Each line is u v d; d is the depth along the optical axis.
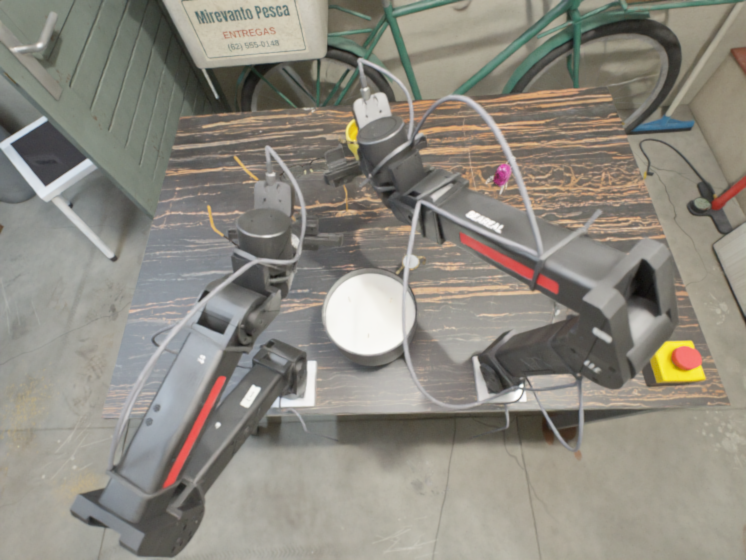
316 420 1.456
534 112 0.987
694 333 0.728
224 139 1.029
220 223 0.915
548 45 1.351
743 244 1.456
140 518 0.370
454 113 1.006
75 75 0.981
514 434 1.385
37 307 1.750
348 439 1.420
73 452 1.473
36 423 1.530
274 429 1.454
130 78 1.205
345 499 1.340
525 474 1.337
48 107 0.875
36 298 1.770
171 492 0.406
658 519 1.250
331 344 0.772
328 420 1.455
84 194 2.010
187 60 1.598
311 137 1.008
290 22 1.077
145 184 1.225
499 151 0.943
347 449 1.406
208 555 1.301
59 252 1.868
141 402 0.751
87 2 1.043
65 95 0.932
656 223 0.830
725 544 1.210
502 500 1.304
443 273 0.818
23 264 1.854
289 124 1.034
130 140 1.180
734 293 1.539
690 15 1.561
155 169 1.305
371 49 1.319
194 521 0.444
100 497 0.377
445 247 0.844
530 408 0.694
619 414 0.929
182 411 0.393
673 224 1.686
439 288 0.804
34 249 1.887
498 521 1.280
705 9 1.541
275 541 1.303
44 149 1.557
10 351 1.669
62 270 1.823
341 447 1.410
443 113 1.009
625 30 1.294
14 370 1.631
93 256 1.843
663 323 0.342
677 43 1.346
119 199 1.979
